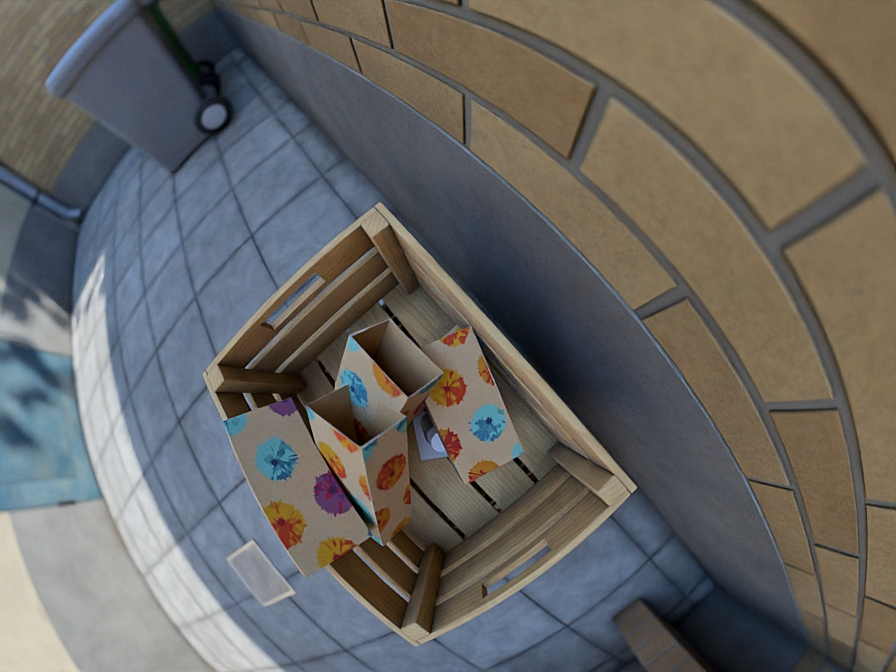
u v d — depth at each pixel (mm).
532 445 430
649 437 367
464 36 150
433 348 316
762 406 145
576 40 101
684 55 67
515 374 312
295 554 176
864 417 55
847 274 53
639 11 65
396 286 488
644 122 112
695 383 208
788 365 108
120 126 457
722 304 141
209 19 817
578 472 296
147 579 456
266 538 575
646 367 269
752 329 127
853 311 55
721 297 139
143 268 775
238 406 285
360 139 560
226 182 835
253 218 787
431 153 346
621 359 306
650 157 124
